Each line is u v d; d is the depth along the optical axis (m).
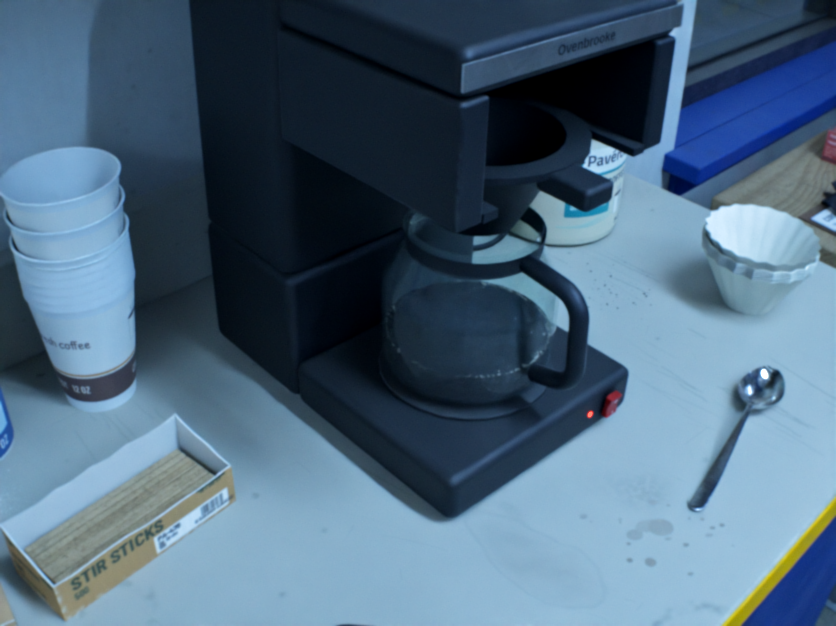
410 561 0.661
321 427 0.770
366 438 0.724
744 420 0.760
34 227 0.662
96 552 0.627
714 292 0.939
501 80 0.515
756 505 0.705
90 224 0.670
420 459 0.682
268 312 0.766
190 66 0.845
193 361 0.835
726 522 0.691
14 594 0.622
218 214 0.767
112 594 0.627
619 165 0.967
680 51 1.432
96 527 0.645
